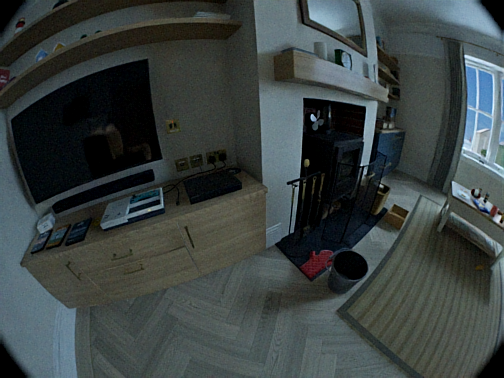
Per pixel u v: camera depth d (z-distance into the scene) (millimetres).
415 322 450
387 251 1015
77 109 463
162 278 781
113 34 357
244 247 997
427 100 1507
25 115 245
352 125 1437
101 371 250
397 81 1709
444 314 362
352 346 499
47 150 419
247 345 603
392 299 660
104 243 526
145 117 687
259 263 1105
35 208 498
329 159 1090
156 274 750
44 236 435
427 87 1402
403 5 637
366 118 1293
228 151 1166
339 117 1540
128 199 717
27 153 325
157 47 639
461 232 751
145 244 658
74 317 473
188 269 848
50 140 416
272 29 592
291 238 1272
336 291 808
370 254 1033
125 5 359
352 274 869
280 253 1174
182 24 502
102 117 563
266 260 1125
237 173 1043
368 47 950
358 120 1356
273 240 1227
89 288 543
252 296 878
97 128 569
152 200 724
